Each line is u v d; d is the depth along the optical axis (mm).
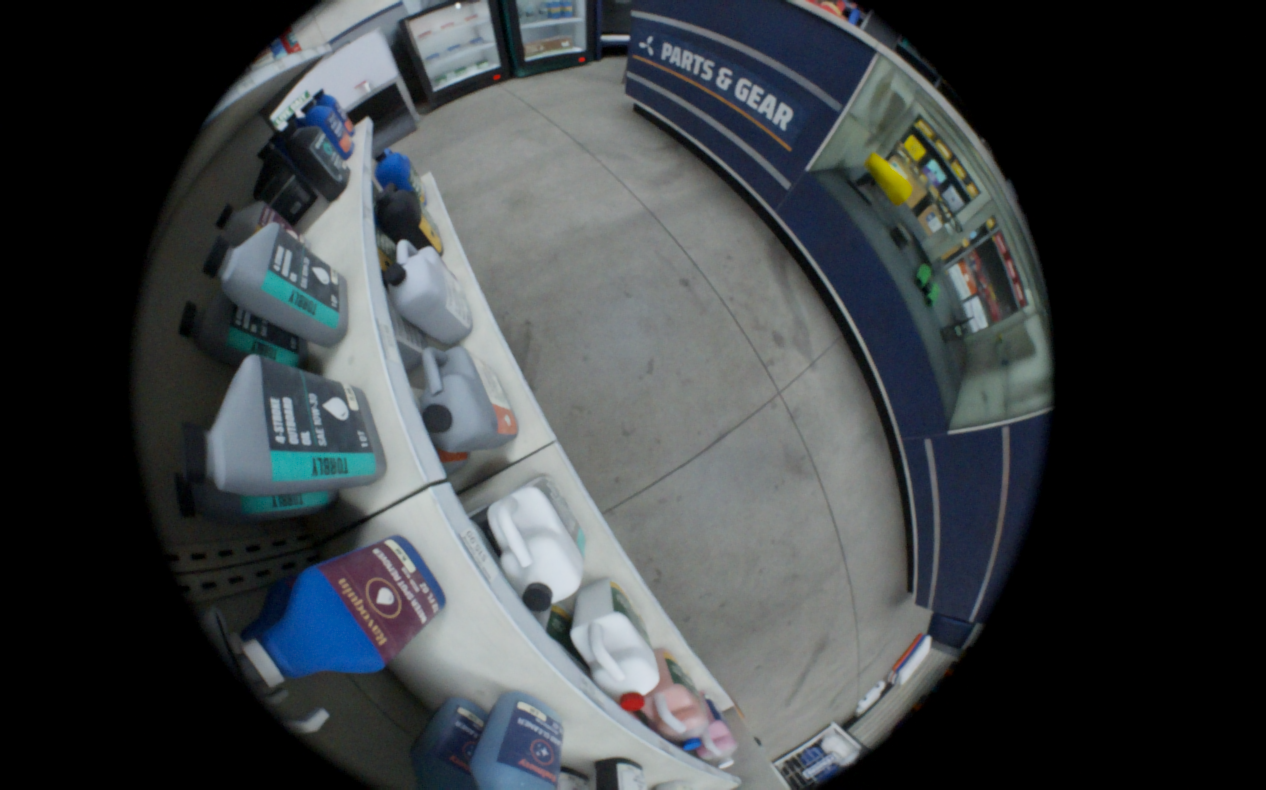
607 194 945
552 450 630
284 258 168
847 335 810
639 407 788
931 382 449
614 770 123
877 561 636
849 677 453
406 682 187
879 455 736
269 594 82
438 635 214
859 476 725
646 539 715
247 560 101
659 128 1057
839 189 561
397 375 294
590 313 844
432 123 1141
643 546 710
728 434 771
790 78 349
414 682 189
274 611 71
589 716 188
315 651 58
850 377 801
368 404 266
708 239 904
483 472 620
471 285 715
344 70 440
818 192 583
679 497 737
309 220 347
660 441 769
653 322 838
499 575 263
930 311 479
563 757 156
